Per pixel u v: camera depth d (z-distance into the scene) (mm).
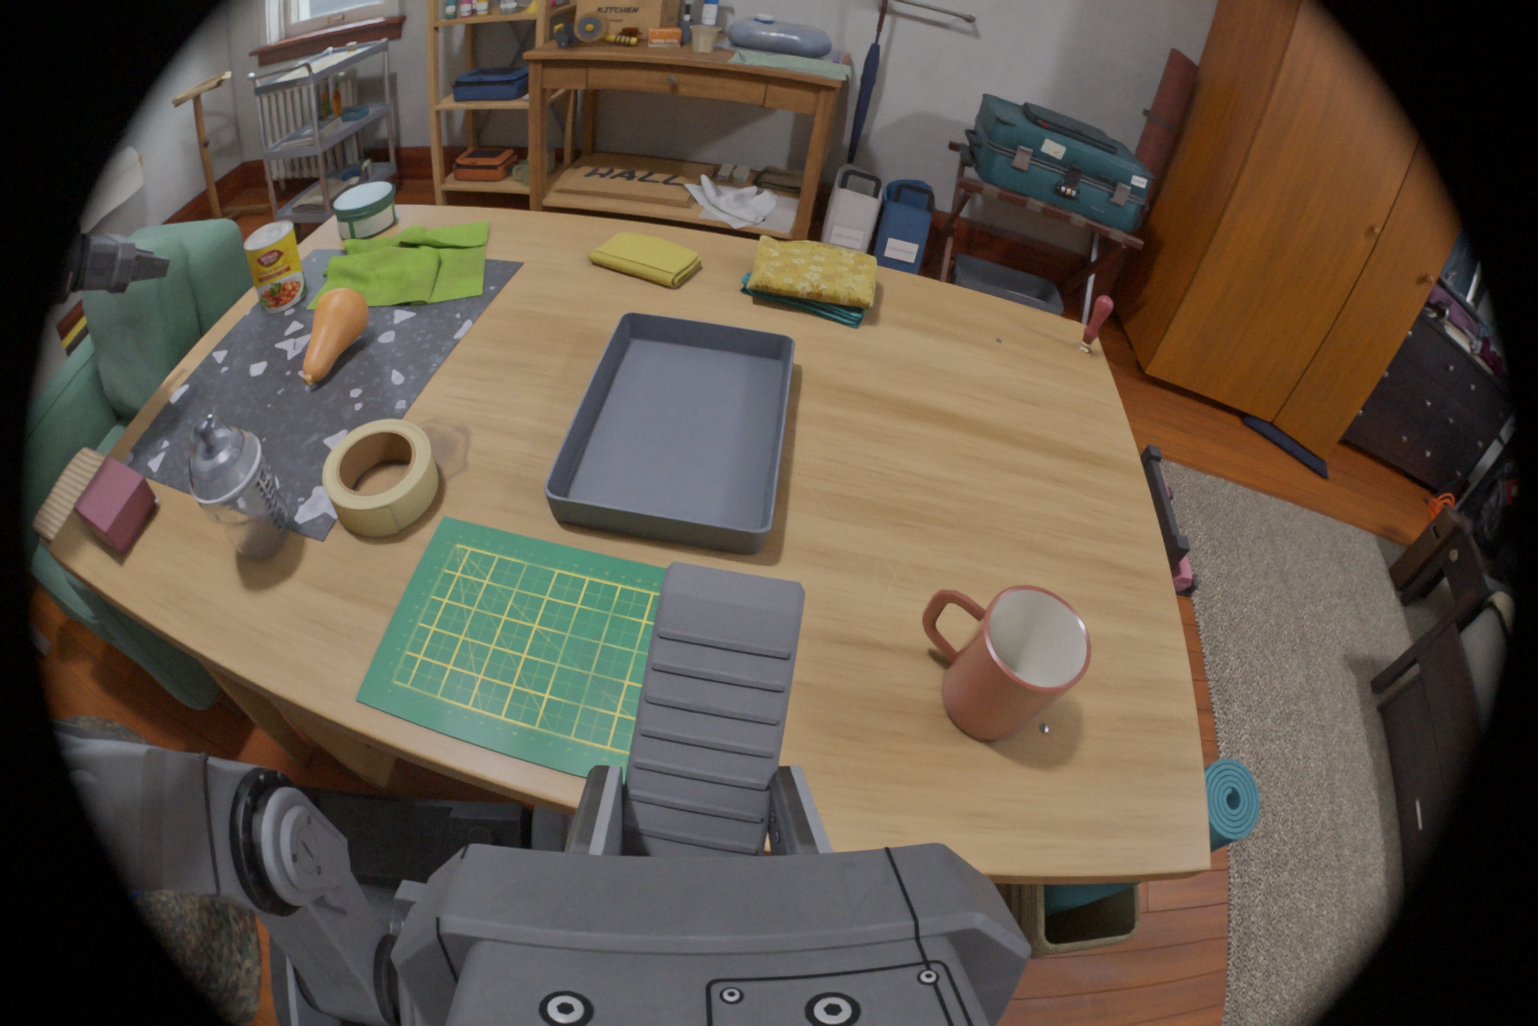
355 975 505
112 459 440
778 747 176
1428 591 1704
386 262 735
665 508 559
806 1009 79
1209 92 1620
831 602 528
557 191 2115
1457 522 1449
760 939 92
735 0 1904
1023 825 423
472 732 412
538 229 846
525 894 97
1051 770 453
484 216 863
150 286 694
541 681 447
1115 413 756
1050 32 1787
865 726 463
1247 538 1752
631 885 103
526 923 90
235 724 992
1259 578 1648
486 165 2226
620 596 501
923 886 105
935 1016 76
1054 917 960
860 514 590
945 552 576
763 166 2425
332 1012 509
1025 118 1752
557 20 1991
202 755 348
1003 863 404
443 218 854
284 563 466
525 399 626
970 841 413
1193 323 1939
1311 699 1381
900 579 551
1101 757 463
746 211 2090
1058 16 1729
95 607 577
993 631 481
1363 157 1250
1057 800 438
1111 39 1735
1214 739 1292
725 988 83
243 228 2231
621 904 98
